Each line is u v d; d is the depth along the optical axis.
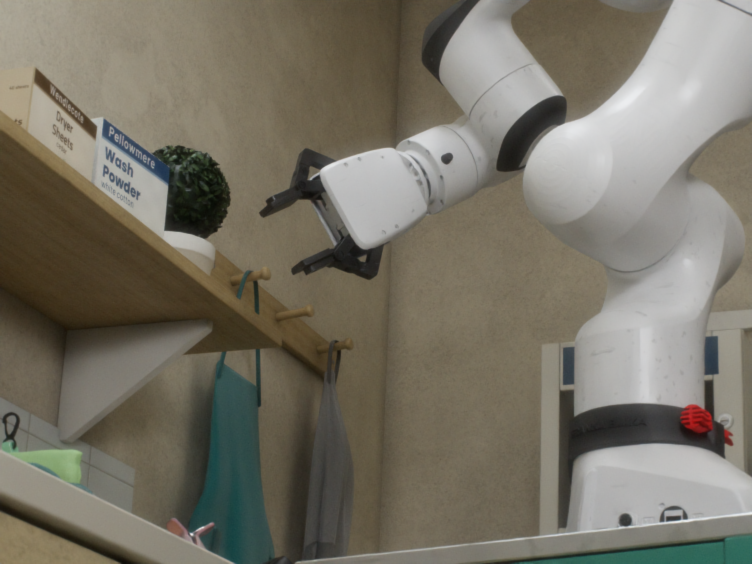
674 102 1.531
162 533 1.318
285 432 2.888
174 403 2.529
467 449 3.244
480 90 1.921
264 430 2.811
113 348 2.229
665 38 1.562
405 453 3.283
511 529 3.163
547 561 1.308
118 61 2.456
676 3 1.574
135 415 2.418
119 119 2.446
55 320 2.229
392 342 3.369
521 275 3.324
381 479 3.279
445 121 3.492
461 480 3.228
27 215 1.905
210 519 2.463
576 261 3.295
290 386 2.923
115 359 2.223
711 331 3.143
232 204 2.771
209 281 2.109
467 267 3.368
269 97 2.943
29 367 2.173
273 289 2.892
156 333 2.215
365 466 3.209
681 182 1.540
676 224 1.548
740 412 2.880
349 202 1.899
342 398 3.133
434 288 3.377
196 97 2.681
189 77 2.664
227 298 2.152
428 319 3.360
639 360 1.492
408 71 3.560
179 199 2.244
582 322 3.250
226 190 2.285
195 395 2.594
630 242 1.531
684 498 1.419
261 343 2.282
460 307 3.345
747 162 3.244
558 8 3.491
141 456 2.423
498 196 3.396
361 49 3.375
